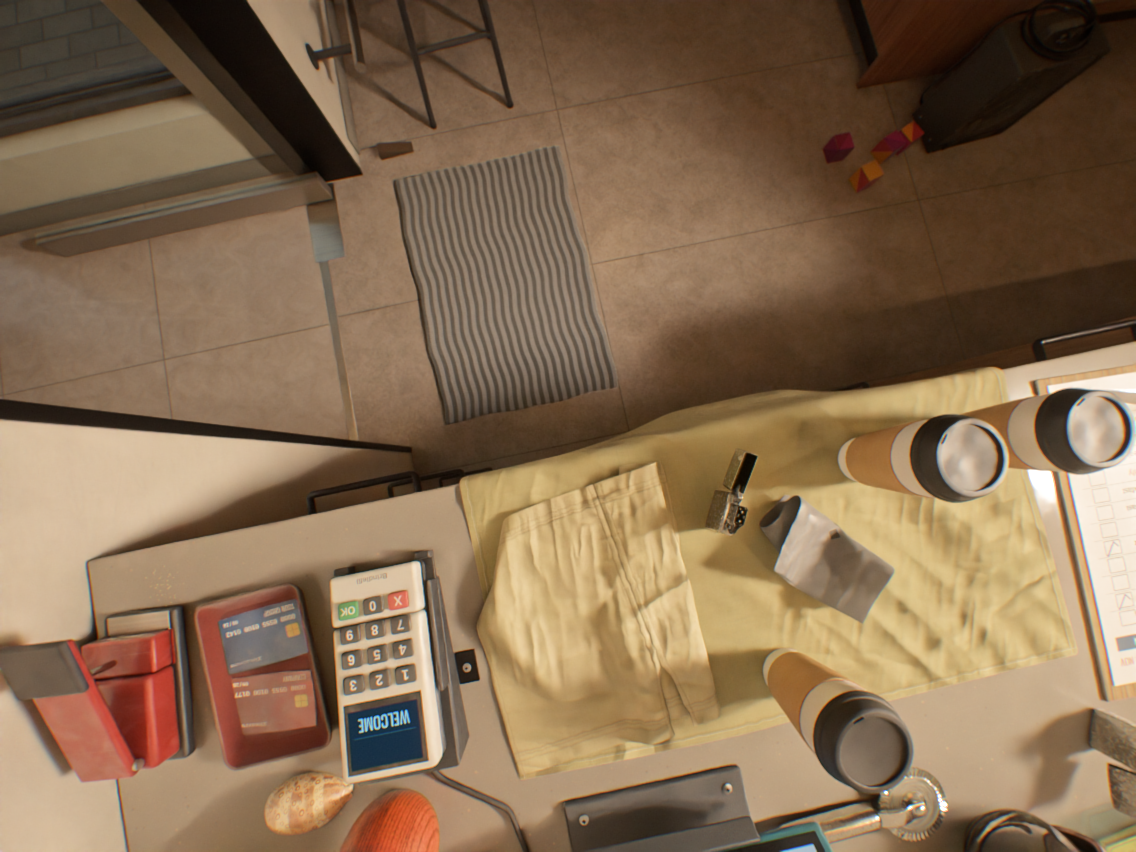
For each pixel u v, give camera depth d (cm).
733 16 140.5
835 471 37.7
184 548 37.6
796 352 131.9
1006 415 30.8
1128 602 36.3
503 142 137.5
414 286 134.1
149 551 37.6
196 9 83.5
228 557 37.5
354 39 113.0
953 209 135.1
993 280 133.3
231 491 56.7
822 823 34.1
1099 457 27.1
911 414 37.9
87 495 39.1
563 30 140.4
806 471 37.6
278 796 33.6
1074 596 36.8
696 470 37.7
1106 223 134.5
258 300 134.1
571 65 139.4
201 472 52.5
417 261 133.7
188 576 37.4
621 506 36.5
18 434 34.8
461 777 36.0
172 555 37.5
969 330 132.1
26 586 33.2
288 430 131.0
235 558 37.5
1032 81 111.6
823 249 134.3
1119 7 128.6
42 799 31.3
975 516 37.3
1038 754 35.9
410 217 134.8
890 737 25.9
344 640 32.2
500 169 136.0
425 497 37.8
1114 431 27.3
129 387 132.3
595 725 36.0
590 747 35.8
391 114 138.5
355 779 30.0
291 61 101.4
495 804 35.3
